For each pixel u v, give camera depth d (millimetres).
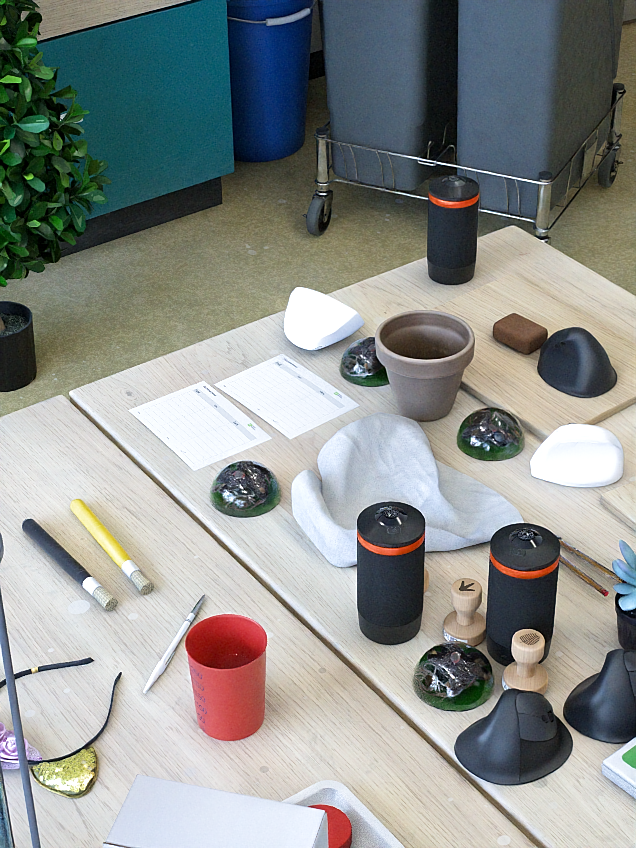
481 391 1976
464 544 1746
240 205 3672
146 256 3493
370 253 3489
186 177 3510
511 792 1480
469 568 1732
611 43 3454
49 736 1544
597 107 3474
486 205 3387
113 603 1683
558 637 1644
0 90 2694
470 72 3237
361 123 3410
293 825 1250
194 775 1503
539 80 3182
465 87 3262
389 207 3654
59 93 2834
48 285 3401
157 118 3397
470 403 1977
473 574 1724
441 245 2167
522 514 1803
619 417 1949
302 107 3827
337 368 2042
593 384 1958
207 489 1848
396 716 1560
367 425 1864
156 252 3506
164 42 3321
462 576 1721
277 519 1803
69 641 1649
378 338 1911
